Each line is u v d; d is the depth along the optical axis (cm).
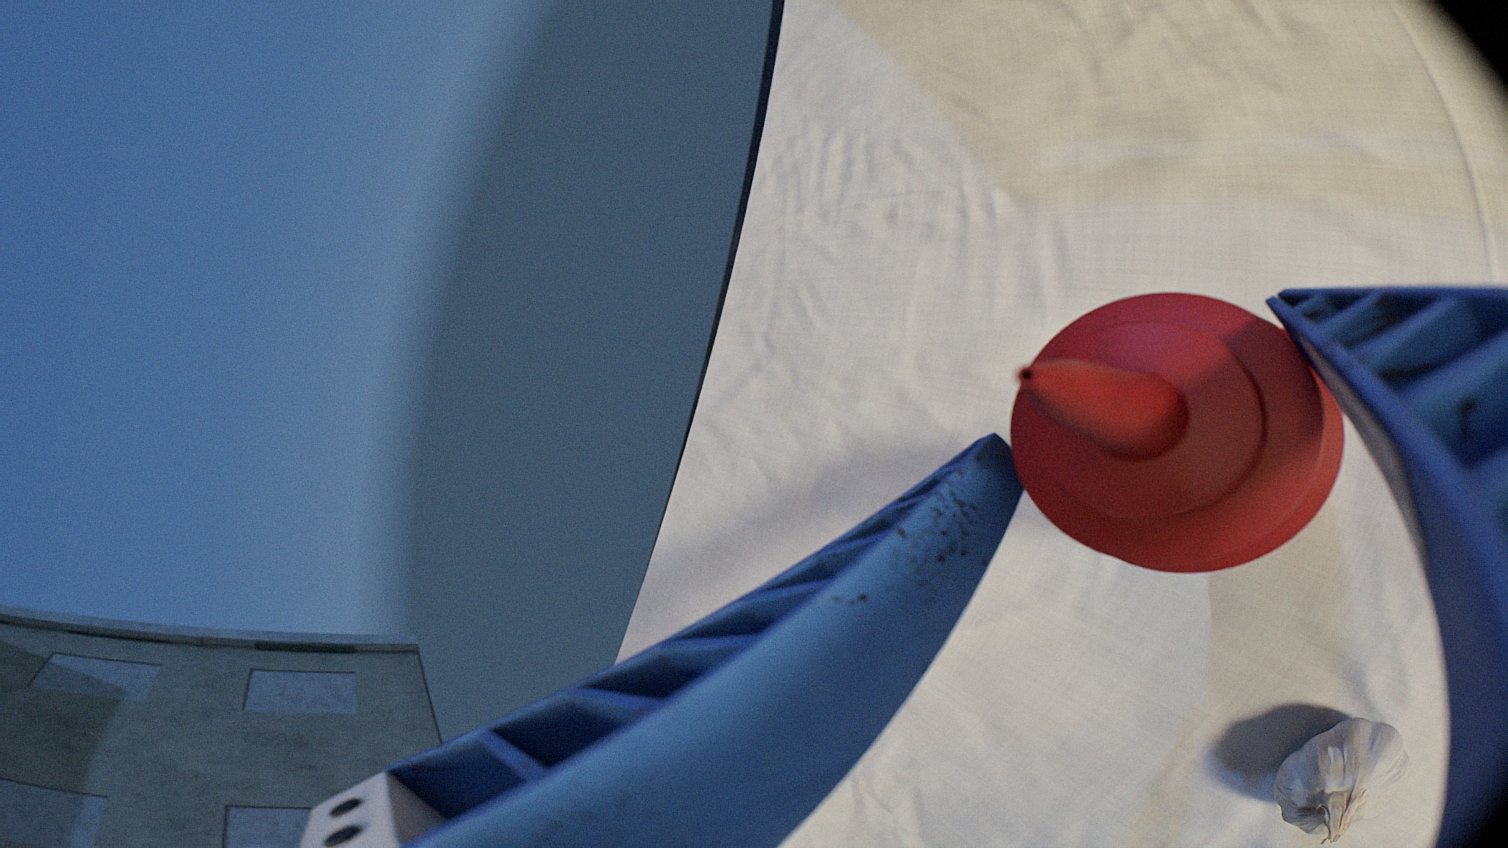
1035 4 15.8
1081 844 12.5
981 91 21.5
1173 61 10.9
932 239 26.6
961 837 17.9
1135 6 10.7
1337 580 8.2
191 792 395.2
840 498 32.1
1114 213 16.7
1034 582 20.1
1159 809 10.5
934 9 22.3
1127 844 10.7
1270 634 10.0
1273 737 8.1
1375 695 5.1
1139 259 16.1
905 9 24.5
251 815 392.3
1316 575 9.0
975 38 20.5
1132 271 16.5
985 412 23.7
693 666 6.5
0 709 390.5
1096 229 17.7
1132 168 15.2
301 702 620.9
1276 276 10.6
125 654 604.7
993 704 20.0
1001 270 22.8
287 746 521.6
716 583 42.1
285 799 430.1
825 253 34.7
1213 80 9.6
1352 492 8.3
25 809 268.3
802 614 5.4
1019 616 20.3
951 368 25.7
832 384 33.7
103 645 606.4
